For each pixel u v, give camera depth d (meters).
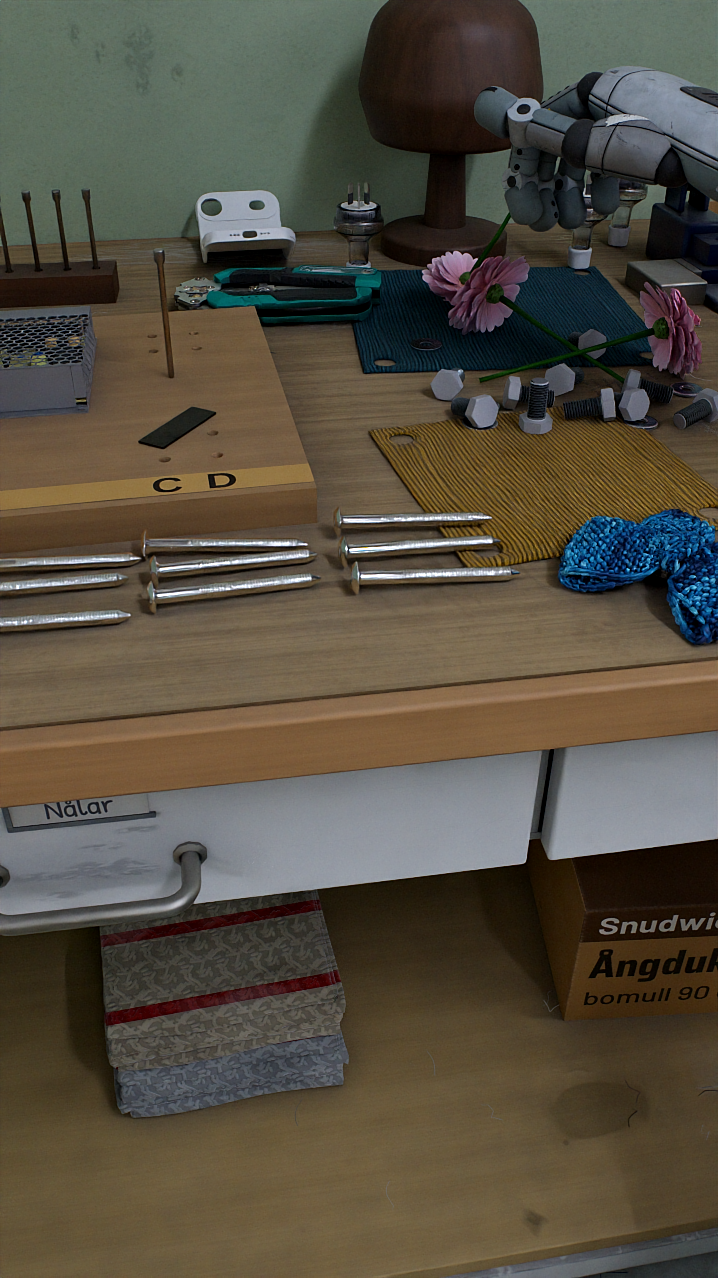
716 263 0.908
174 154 1.009
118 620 0.512
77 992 1.150
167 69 0.965
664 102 0.584
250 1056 1.017
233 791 0.527
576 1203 0.968
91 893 0.554
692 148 0.576
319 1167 0.995
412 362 0.780
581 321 0.850
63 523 0.565
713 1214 0.958
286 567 0.557
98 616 0.509
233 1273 0.917
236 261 0.982
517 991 1.153
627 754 0.556
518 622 0.518
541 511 0.601
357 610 0.526
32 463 0.605
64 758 0.452
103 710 0.464
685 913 1.027
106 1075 1.070
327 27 0.965
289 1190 0.977
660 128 0.585
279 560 0.552
